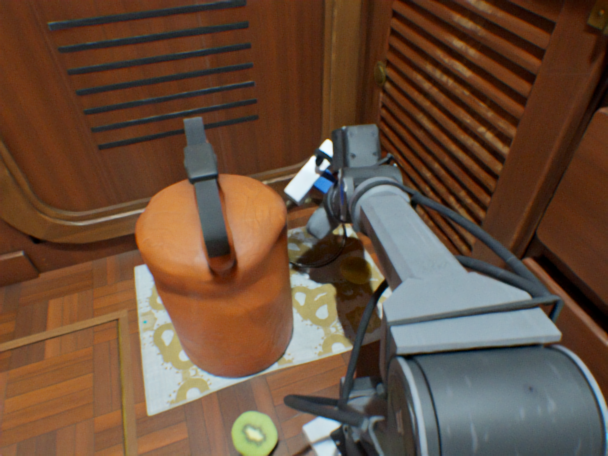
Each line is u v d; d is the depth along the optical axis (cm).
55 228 72.2
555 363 19.4
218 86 67.5
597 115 33.2
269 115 74.0
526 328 21.1
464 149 50.7
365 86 74.2
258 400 61.6
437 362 19.8
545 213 40.6
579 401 18.1
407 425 18.8
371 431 23.9
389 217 34.2
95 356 66.8
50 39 55.7
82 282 77.2
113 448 57.2
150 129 68.4
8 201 66.3
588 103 35.2
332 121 77.2
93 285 76.7
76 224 73.2
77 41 56.9
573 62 34.0
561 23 34.1
